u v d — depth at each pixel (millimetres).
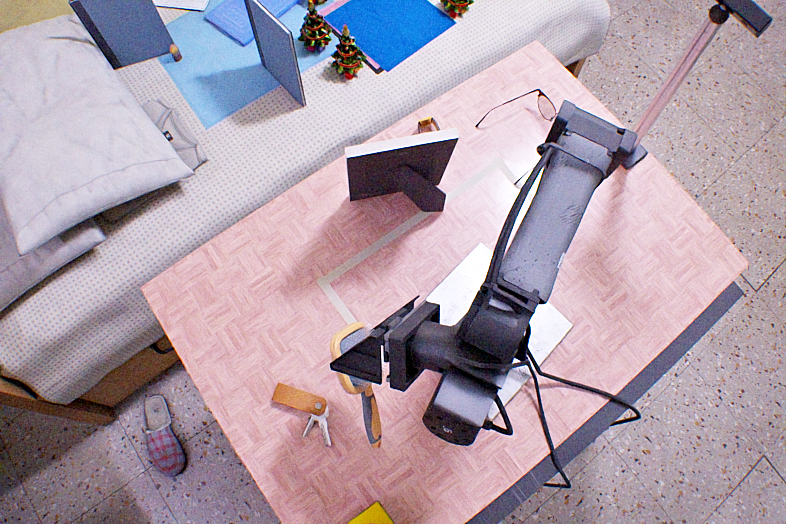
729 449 1644
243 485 1589
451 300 885
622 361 865
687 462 1630
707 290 911
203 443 1629
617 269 922
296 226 938
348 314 885
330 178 972
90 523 1524
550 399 842
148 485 1576
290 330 873
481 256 913
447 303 883
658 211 964
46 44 1216
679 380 1726
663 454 1640
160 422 1632
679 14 2319
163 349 1563
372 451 810
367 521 724
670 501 1587
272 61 1314
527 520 1569
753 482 1603
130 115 1187
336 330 875
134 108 1212
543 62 1078
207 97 1364
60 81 1198
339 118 1346
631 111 2105
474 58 1444
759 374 1734
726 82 2184
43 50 1206
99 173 1102
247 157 1301
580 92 1054
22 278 1106
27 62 1184
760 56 2252
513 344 537
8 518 1510
